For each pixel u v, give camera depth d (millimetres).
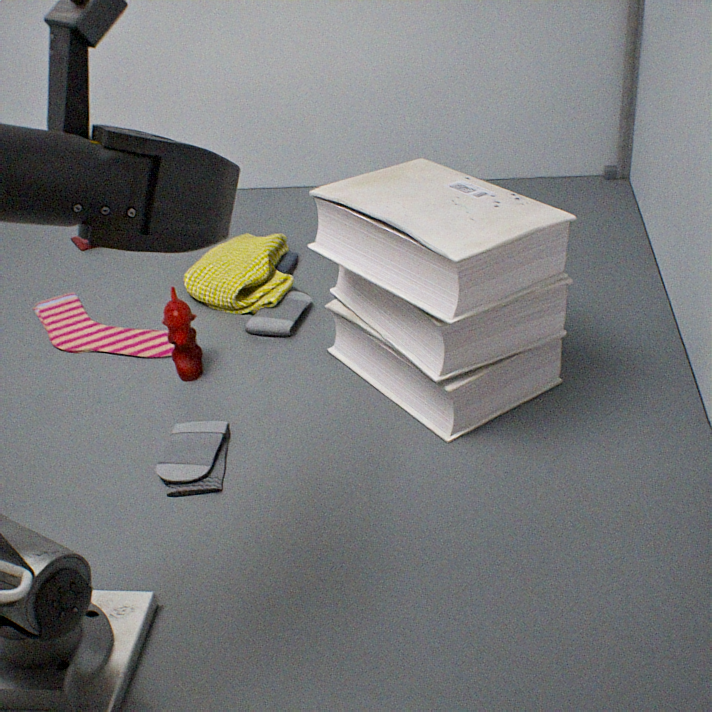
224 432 1009
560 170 1513
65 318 1271
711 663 726
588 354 1092
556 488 907
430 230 901
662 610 773
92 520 931
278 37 1441
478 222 924
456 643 765
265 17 1426
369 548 863
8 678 723
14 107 1561
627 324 1137
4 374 1174
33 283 1377
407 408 1030
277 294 1227
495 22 1391
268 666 763
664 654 737
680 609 772
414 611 796
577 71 1418
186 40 1461
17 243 1501
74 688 724
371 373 1085
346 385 1085
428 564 840
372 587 823
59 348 1209
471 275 881
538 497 899
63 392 1128
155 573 862
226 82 1493
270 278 1288
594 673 728
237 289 1232
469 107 1470
